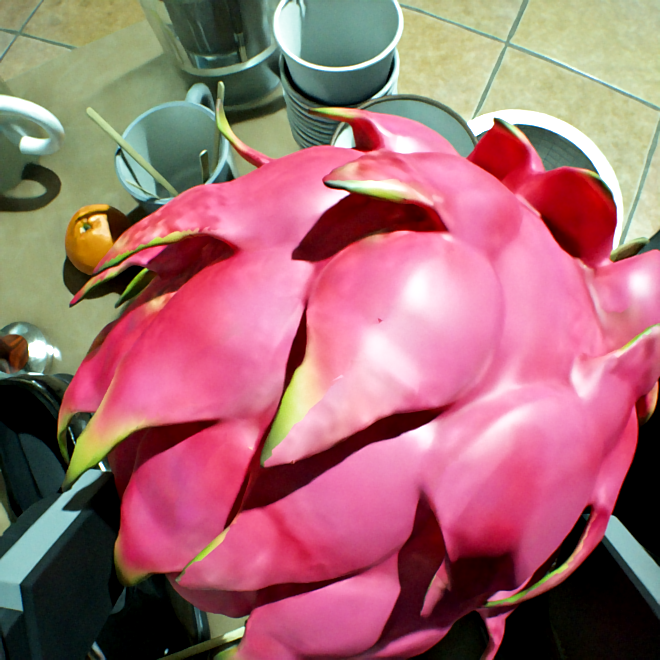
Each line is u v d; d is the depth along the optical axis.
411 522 0.069
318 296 0.067
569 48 1.397
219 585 0.071
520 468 0.067
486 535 0.069
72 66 0.515
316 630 0.076
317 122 0.349
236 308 0.071
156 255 0.091
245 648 0.080
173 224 0.077
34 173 0.500
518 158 0.084
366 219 0.073
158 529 0.077
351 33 0.346
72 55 0.518
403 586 0.076
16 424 0.428
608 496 0.077
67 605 0.077
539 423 0.067
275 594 0.077
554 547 0.075
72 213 0.490
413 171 0.068
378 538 0.069
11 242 0.491
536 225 0.078
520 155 0.083
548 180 0.079
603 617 0.082
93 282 0.098
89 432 0.075
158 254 0.091
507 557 0.072
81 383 0.092
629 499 0.365
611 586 0.081
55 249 0.486
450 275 0.065
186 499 0.073
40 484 0.424
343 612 0.075
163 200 0.382
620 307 0.077
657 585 0.074
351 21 0.337
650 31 1.388
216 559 0.070
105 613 0.093
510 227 0.073
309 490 0.067
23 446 0.426
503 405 0.067
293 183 0.075
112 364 0.085
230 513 0.073
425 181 0.067
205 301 0.073
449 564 0.068
